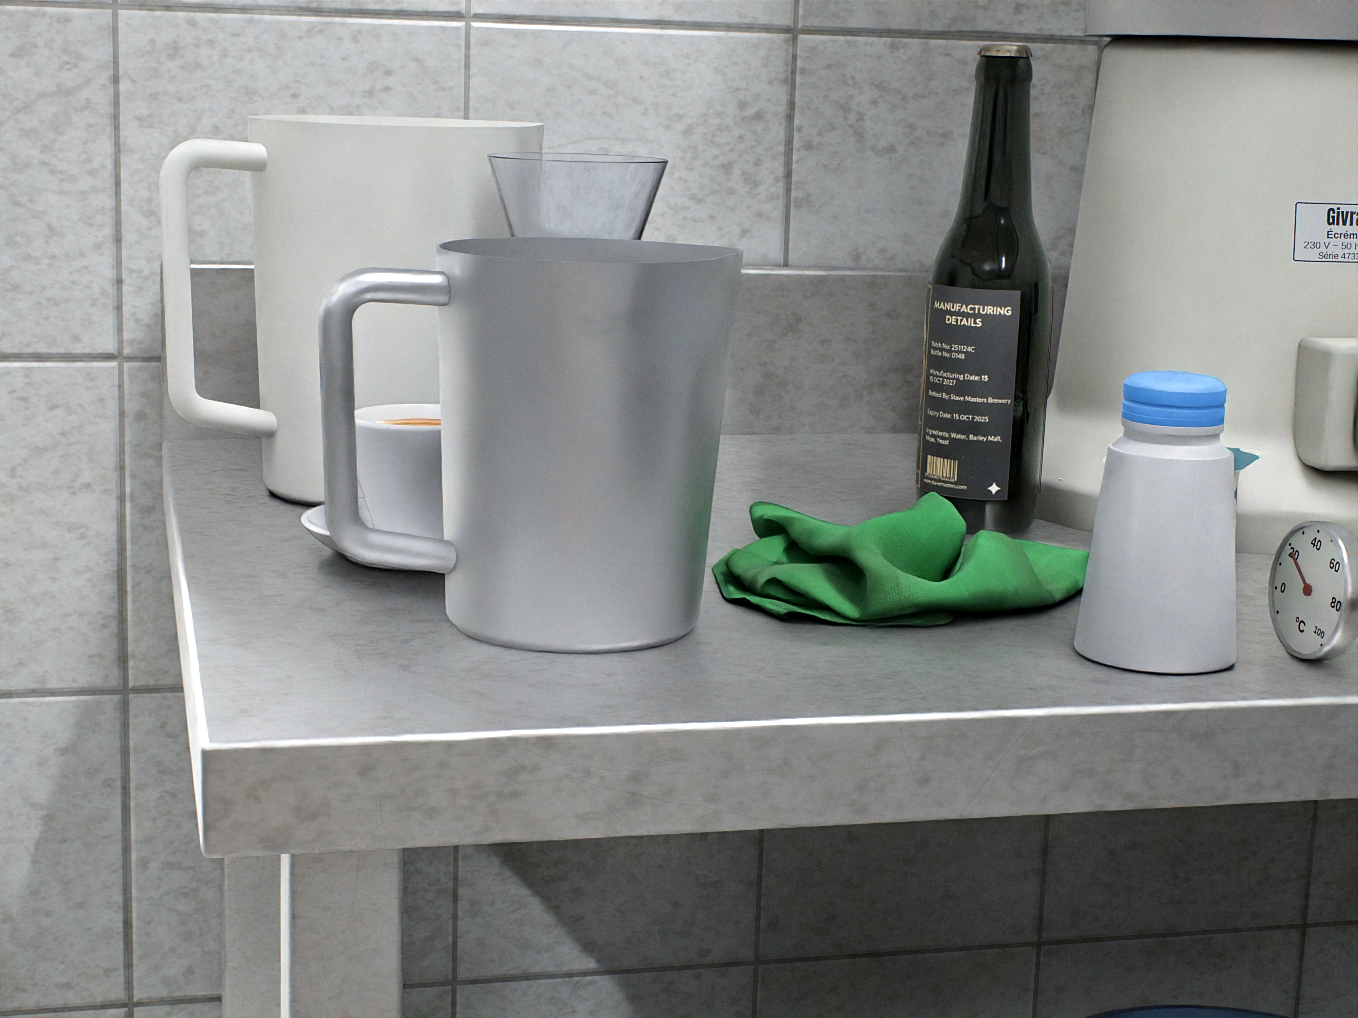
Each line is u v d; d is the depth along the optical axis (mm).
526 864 1413
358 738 728
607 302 805
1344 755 818
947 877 1487
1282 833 1542
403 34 1293
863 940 1481
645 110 1336
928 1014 1504
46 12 1244
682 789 758
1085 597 857
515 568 831
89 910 1352
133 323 1289
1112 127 1116
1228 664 845
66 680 1321
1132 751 797
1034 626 902
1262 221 1063
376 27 1289
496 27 1305
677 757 755
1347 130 1057
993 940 1505
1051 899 1509
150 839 1352
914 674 825
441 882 1402
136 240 1280
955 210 1395
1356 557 841
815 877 1464
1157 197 1088
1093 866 1512
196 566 959
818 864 1462
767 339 1341
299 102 1287
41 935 1348
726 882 1449
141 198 1277
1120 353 1107
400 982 780
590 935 1433
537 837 749
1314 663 859
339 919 770
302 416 1078
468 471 837
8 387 1280
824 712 772
